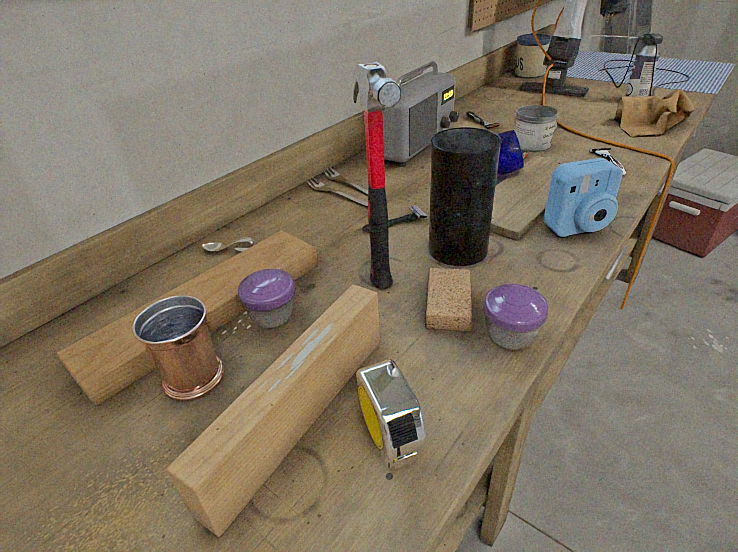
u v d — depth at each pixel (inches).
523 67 62.97
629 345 71.46
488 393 22.34
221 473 16.61
